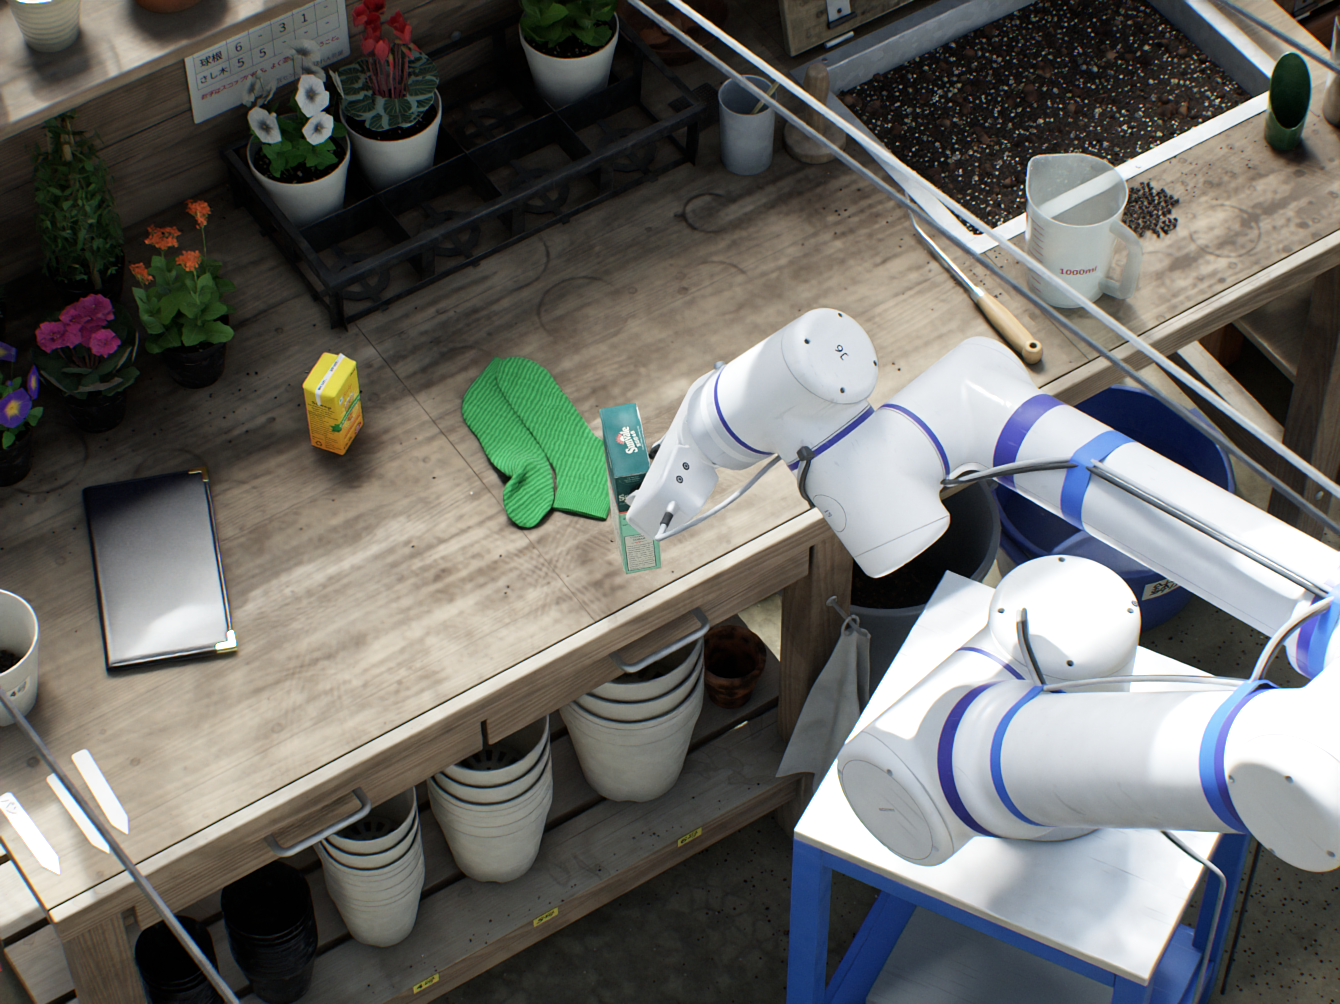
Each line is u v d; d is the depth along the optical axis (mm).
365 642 3588
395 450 3754
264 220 3978
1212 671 4538
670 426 3403
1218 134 4057
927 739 3333
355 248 3947
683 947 4274
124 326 3717
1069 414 3204
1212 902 4004
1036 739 3195
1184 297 3891
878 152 1237
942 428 3229
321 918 4072
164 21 3558
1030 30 4248
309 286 3904
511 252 3942
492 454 3735
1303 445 4454
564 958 4265
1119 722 3093
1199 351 4660
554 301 3893
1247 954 4259
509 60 4145
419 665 3569
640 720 4003
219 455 3752
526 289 3905
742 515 3693
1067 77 4185
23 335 3867
